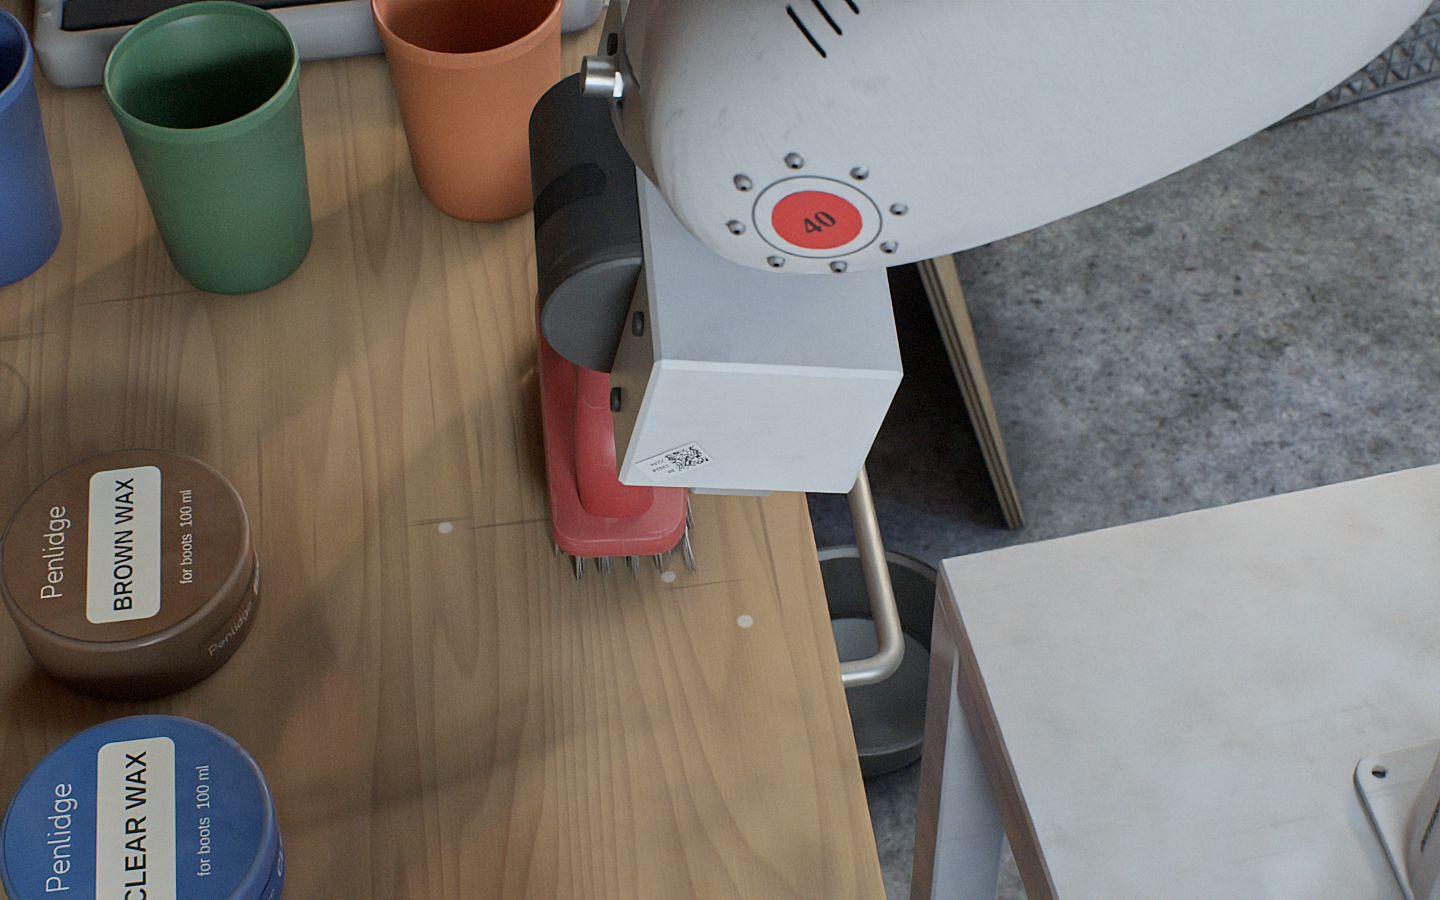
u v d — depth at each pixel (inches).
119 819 32.44
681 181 19.66
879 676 38.38
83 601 34.66
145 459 36.24
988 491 72.36
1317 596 35.46
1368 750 33.83
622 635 35.90
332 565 36.78
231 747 33.11
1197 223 78.93
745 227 19.65
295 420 38.54
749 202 19.42
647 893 33.27
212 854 32.09
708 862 33.54
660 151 19.74
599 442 34.34
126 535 35.37
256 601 36.00
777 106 18.77
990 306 76.87
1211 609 35.36
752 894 33.23
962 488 72.45
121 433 38.45
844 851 33.61
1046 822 33.25
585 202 23.54
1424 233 78.50
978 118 18.43
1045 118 18.37
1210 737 34.02
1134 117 18.30
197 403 38.80
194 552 35.16
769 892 33.24
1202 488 72.28
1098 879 32.69
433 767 34.56
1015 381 74.96
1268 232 78.64
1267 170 80.37
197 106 40.04
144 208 41.50
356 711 35.17
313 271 40.51
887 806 65.84
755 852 33.63
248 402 38.79
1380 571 35.71
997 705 34.43
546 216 23.87
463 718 35.06
